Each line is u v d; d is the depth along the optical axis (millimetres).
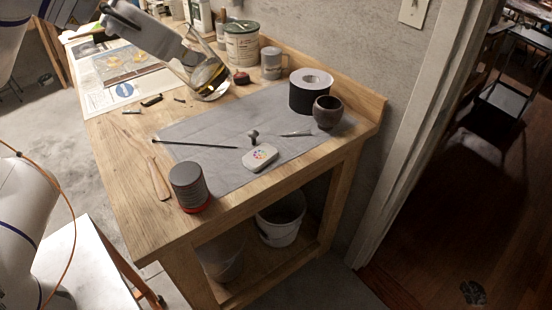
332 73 907
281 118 865
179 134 814
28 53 2720
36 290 468
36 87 2845
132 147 779
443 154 2002
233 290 1163
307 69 896
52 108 2502
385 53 746
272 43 1102
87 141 2129
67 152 2038
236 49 1061
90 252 672
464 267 1369
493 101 2255
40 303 466
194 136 807
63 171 1892
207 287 866
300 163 730
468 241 1480
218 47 1248
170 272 689
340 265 1414
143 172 709
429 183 1801
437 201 1693
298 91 829
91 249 678
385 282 1336
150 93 983
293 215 1380
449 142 2101
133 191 664
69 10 262
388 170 910
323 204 1380
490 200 1684
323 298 1295
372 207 1057
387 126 854
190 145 780
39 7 249
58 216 1613
